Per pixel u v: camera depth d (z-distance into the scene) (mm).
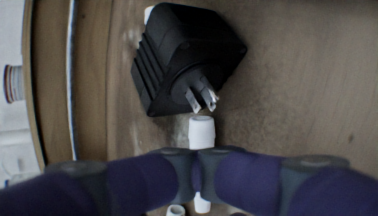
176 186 76
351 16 82
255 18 135
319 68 104
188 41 113
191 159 84
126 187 61
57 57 378
